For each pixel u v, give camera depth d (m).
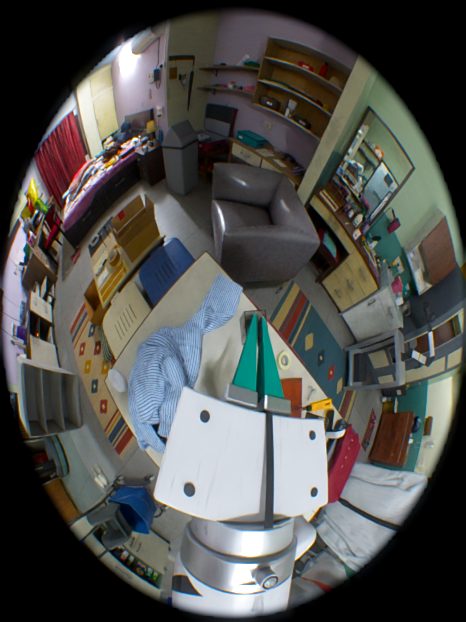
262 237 0.678
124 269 0.732
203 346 0.463
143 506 0.432
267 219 1.043
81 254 1.109
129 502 0.362
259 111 0.951
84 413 0.685
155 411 0.270
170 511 0.646
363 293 1.089
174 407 0.296
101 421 0.747
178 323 0.467
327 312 1.523
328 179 1.020
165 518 0.593
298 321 1.400
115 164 1.063
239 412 0.077
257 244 0.715
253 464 0.058
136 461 0.751
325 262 1.548
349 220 1.022
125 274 0.734
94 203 1.073
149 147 1.193
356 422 1.196
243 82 0.687
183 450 0.054
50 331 0.619
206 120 1.294
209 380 0.438
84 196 0.839
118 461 0.680
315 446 0.069
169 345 0.371
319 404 0.454
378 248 0.938
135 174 1.471
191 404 0.072
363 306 1.155
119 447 0.736
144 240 0.756
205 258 0.551
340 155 0.745
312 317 1.450
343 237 1.006
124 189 1.467
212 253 1.430
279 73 0.420
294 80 0.417
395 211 0.528
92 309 0.920
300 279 1.559
